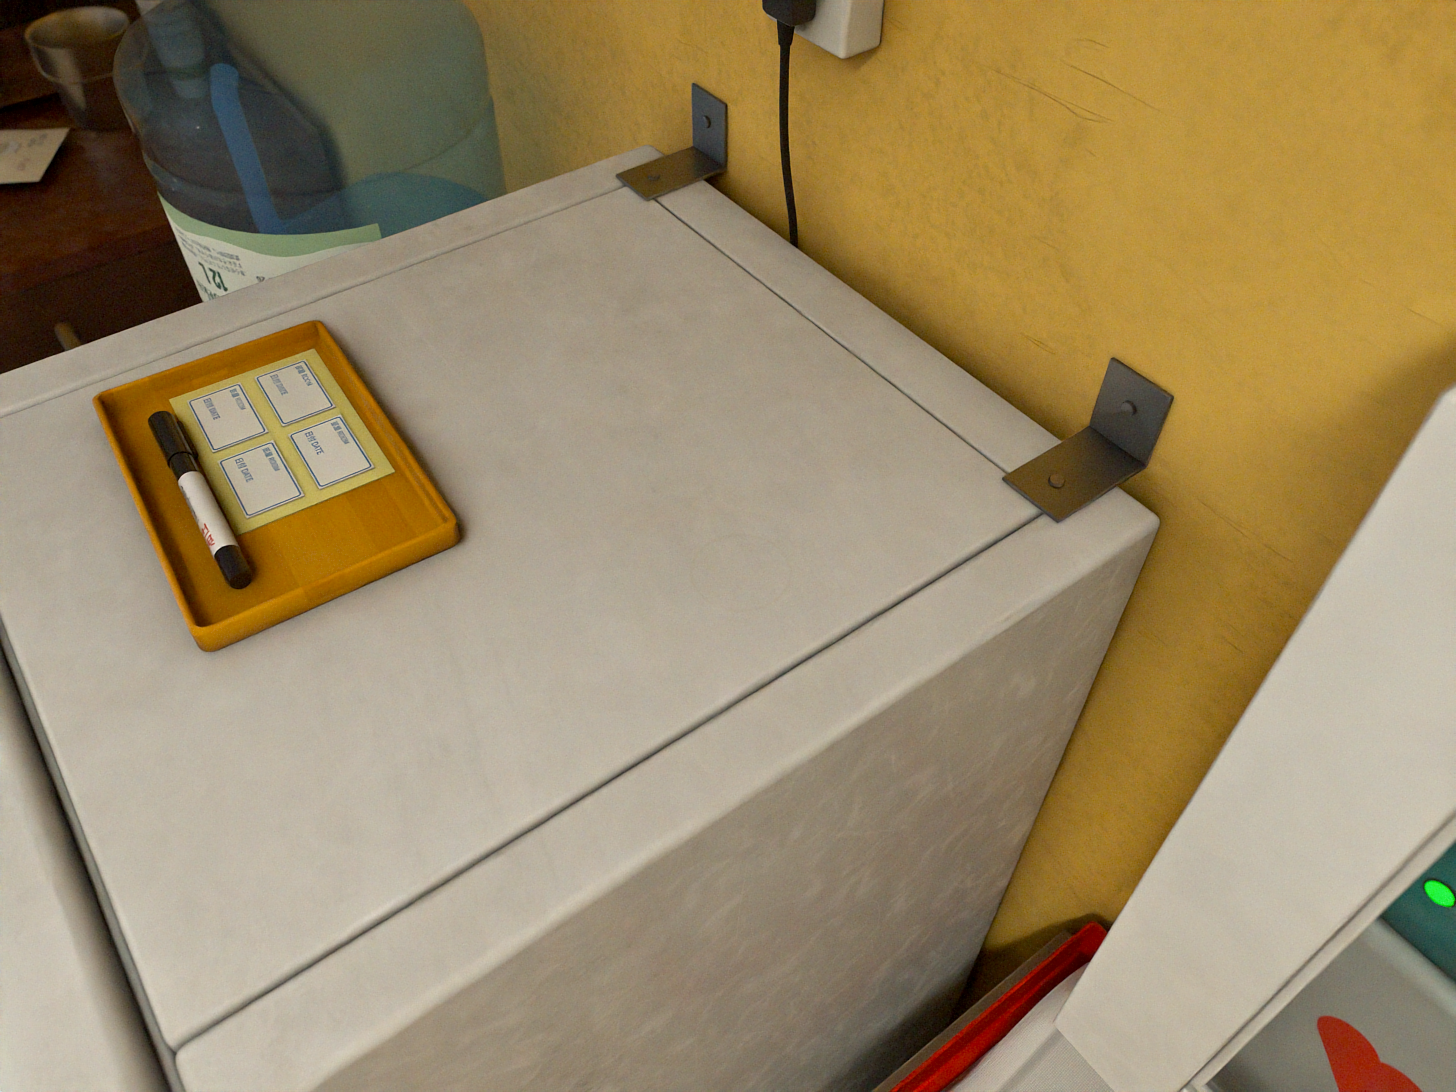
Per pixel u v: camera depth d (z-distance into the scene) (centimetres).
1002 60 55.6
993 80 56.7
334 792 46.8
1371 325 46.2
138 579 54.5
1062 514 57.2
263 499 57.4
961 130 60.0
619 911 46.1
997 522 57.2
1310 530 53.2
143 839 45.3
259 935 42.7
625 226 75.4
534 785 47.0
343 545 55.5
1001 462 60.2
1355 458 49.5
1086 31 51.0
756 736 48.7
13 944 42.4
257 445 60.2
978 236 62.5
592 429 61.9
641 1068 60.7
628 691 50.2
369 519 56.7
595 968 48.3
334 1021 40.6
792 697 50.0
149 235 151.4
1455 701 29.3
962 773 63.2
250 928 42.9
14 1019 40.6
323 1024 40.5
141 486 58.1
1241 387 52.8
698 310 69.2
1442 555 27.7
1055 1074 76.7
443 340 67.1
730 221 75.9
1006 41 54.9
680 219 76.3
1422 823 32.0
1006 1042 78.4
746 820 48.4
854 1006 82.4
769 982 65.4
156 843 45.2
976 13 55.6
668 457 60.4
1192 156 49.4
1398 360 45.9
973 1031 79.2
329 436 60.6
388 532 56.1
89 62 160.3
